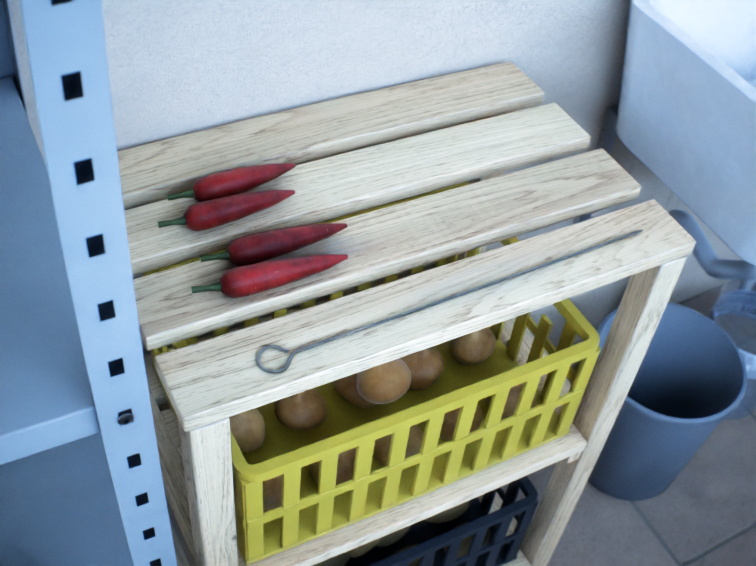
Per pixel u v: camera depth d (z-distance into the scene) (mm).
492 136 1017
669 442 1421
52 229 689
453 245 896
